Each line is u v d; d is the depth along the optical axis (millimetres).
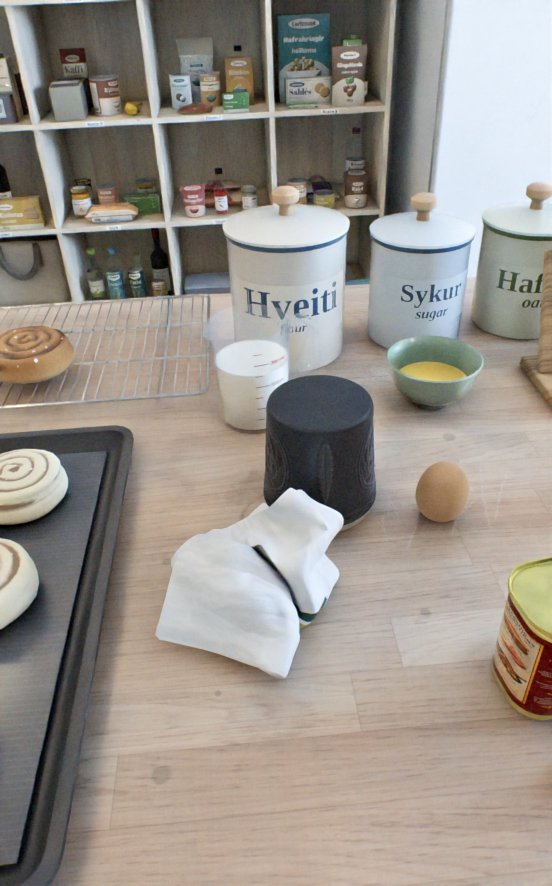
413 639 460
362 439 509
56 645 459
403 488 592
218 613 443
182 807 373
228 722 414
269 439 527
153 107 2293
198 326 874
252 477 612
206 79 2384
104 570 498
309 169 2833
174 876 344
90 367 793
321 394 532
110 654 458
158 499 591
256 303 722
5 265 2664
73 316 912
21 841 356
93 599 476
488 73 2075
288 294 706
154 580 512
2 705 422
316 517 465
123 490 575
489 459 622
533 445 637
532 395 709
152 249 2974
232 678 439
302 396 530
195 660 452
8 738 404
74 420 700
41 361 711
